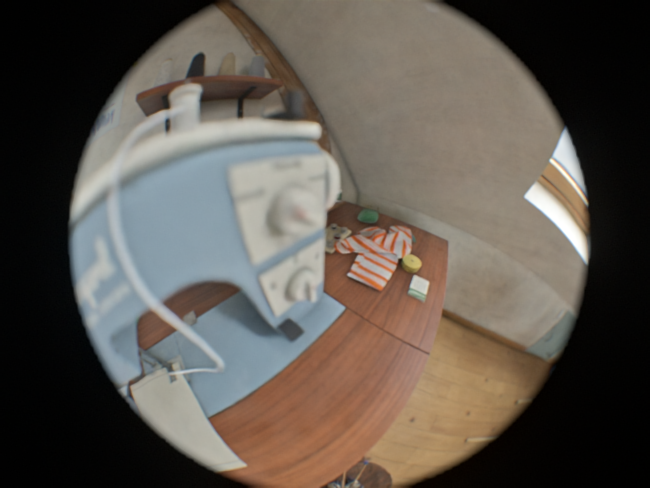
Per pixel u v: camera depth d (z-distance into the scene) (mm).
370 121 431
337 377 144
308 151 110
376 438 57
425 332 191
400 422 299
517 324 359
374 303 251
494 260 522
